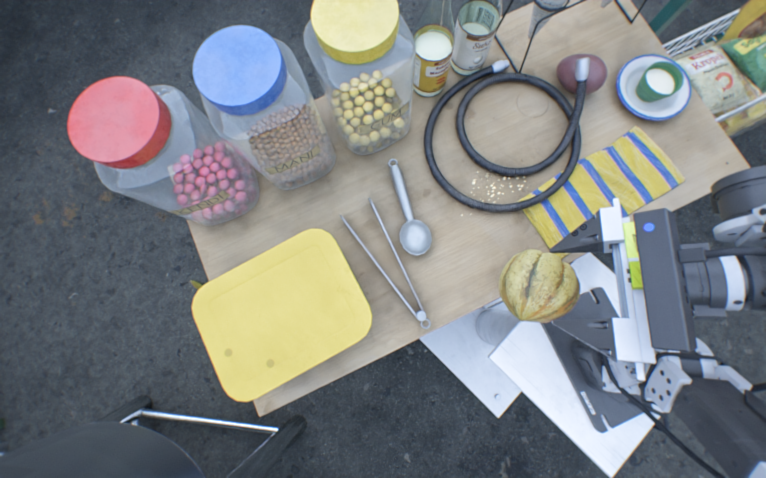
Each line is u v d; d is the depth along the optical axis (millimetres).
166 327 1254
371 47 349
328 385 1199
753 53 756
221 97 344
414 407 1177
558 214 527
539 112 562
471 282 516
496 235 528
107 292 1284
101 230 1329
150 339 1248
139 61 1458
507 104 566
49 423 1208
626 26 585
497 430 1155
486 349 1191
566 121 557
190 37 1471
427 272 521
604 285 591
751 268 298
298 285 447
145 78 1443
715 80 746
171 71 1445
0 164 1393
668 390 374
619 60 574
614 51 577
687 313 283
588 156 544
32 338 1263
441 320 508
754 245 335
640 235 305
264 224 543
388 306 514
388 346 504
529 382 567
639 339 327
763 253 262
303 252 454
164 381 1220
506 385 1167
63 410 1214
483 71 561
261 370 429
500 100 568
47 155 1394
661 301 288
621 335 337
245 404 1197
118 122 343
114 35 1485
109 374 1231
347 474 1146
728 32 563
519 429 1153
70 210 1348
